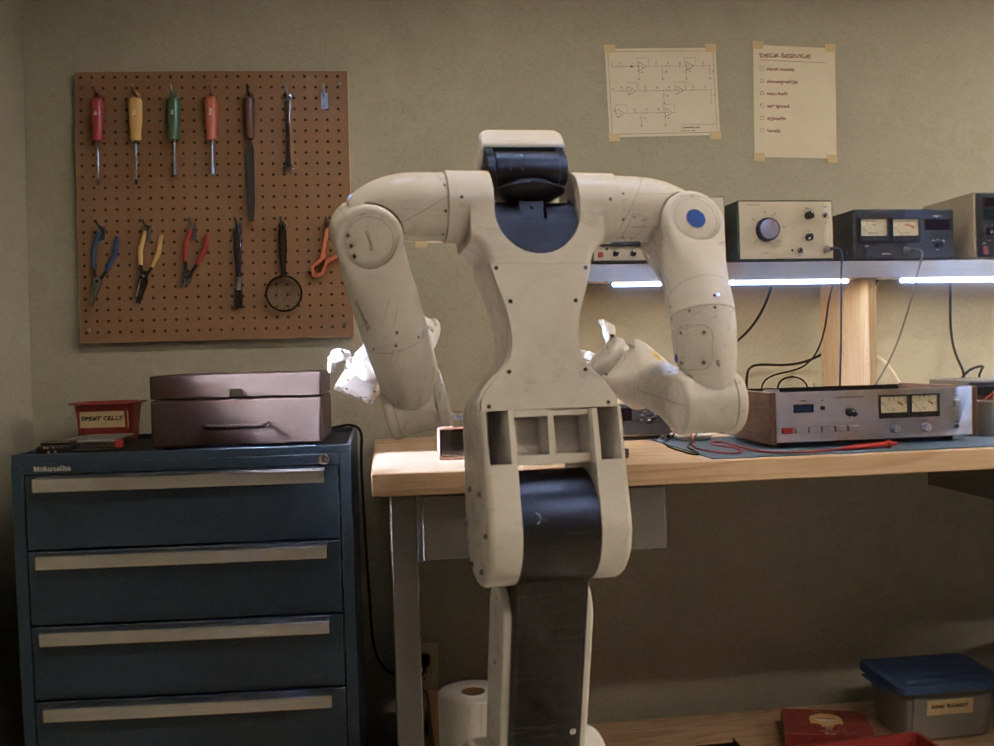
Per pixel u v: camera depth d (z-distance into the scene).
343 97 2.238
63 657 1.756
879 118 2.415
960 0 2.437
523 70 2.308
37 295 2.185
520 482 1.290
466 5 2.290
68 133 2.188
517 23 2.305
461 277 2.298
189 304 2.204
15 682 2.023
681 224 1.372
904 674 2.160
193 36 2.217
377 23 2.266
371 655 2.285
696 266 1.341
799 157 2.390
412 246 2.283
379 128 2.270
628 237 1.403
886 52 2.415
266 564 1.797
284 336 2.230
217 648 1.788
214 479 1.751
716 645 2.383
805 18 2.389
